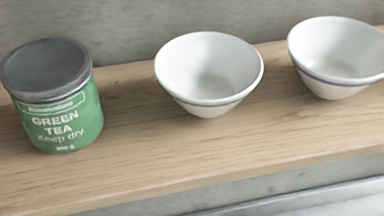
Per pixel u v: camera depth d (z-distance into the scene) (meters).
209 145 0.435
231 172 0.414
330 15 0.561
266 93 0.492
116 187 0.400
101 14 0.482
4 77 0.377
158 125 0.456
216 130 0.450
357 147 0.434
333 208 0.909
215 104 0.403
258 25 0.545
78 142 0.424
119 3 0.477
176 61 0.474
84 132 0.421
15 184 0.404
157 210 0.809
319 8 0.548
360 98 0.484
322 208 0.909
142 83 0.506
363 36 0.490
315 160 0.432
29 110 0.383
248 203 0.850
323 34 0.503
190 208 0.831
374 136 0.443
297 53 0.487
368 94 0.489
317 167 0.829
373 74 0.465
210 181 0.416
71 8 0.469
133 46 0.524
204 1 0.501
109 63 0.534
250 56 0.459
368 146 0.436
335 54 0.509
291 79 0.509
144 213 0.805
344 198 0.913
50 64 0.392
